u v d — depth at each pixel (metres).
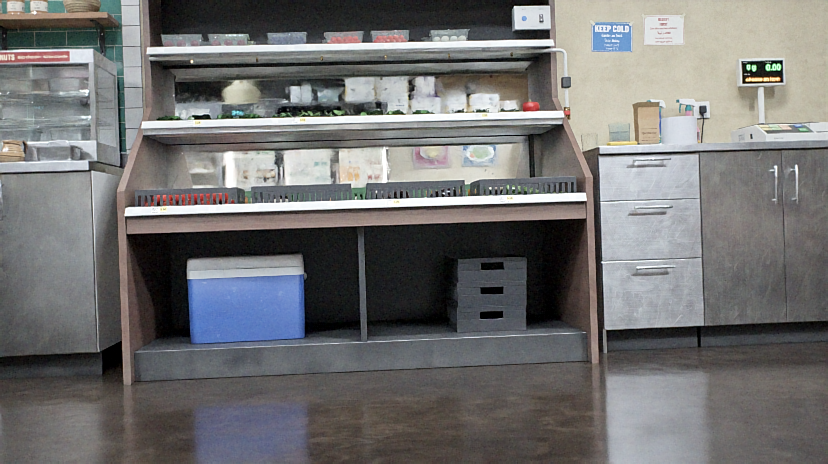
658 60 4.430
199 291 3.648
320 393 3.115
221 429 2.613
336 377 3.428
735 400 2.770
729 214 3.821
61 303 3.620
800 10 4.482
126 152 4.238
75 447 2.455
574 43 4.400
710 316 3.815
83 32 4.224
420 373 3.453
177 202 3.513
